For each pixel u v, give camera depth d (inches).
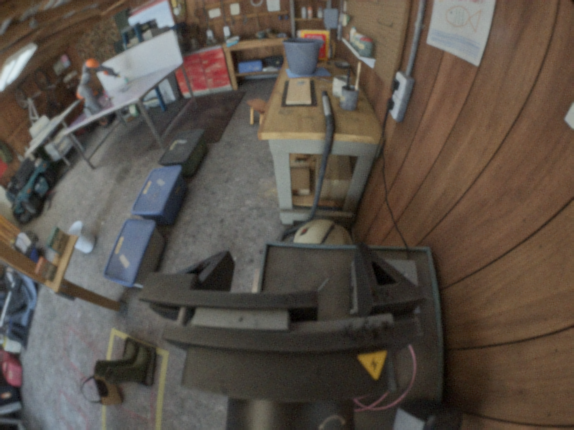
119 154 103.22
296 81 48.06
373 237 41.82
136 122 126.16
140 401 37.03
